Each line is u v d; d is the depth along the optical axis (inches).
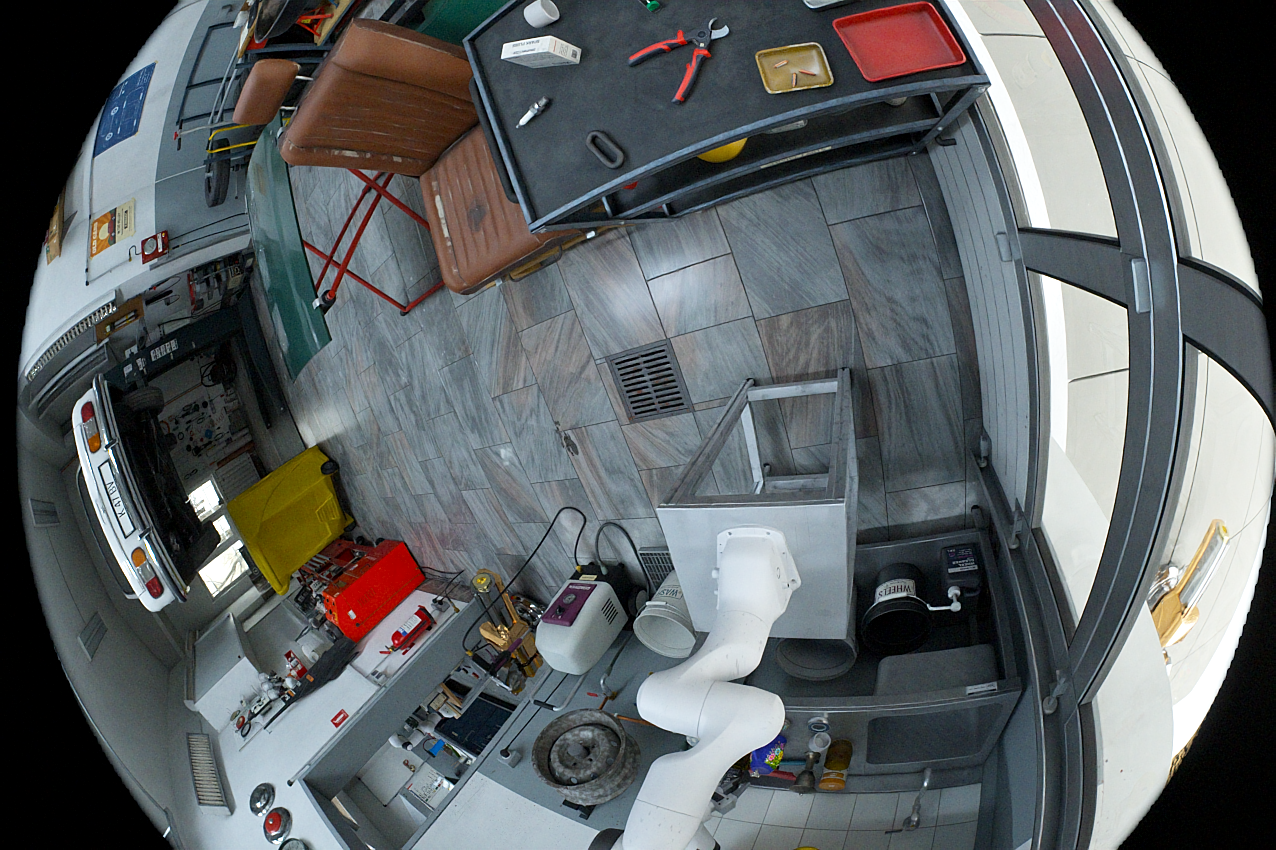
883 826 31.18
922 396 51.89
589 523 89.32
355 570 125.56
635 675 75.98
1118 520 12.78
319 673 92.24
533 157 26.08
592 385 74.19
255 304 134.54
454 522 114.27
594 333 69.70
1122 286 10.05
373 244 83.54
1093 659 12.95
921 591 50.38
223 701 73.26
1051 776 11.93
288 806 44.80
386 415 108.21
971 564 46.05
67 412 56.16
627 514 83.64
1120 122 4.95
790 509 31.24
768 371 60.52
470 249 48.66
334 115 28.04
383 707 83.35
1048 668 20.09
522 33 21.49
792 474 65.63
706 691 24.19
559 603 81.23
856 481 54.28
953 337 46.69
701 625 40.91
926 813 29.59
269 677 90.50
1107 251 10.52
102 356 66.18
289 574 122.96
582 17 19.70
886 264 47.16
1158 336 7.83
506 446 90.17
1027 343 26.17
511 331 76.62
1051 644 20.87
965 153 25.82
